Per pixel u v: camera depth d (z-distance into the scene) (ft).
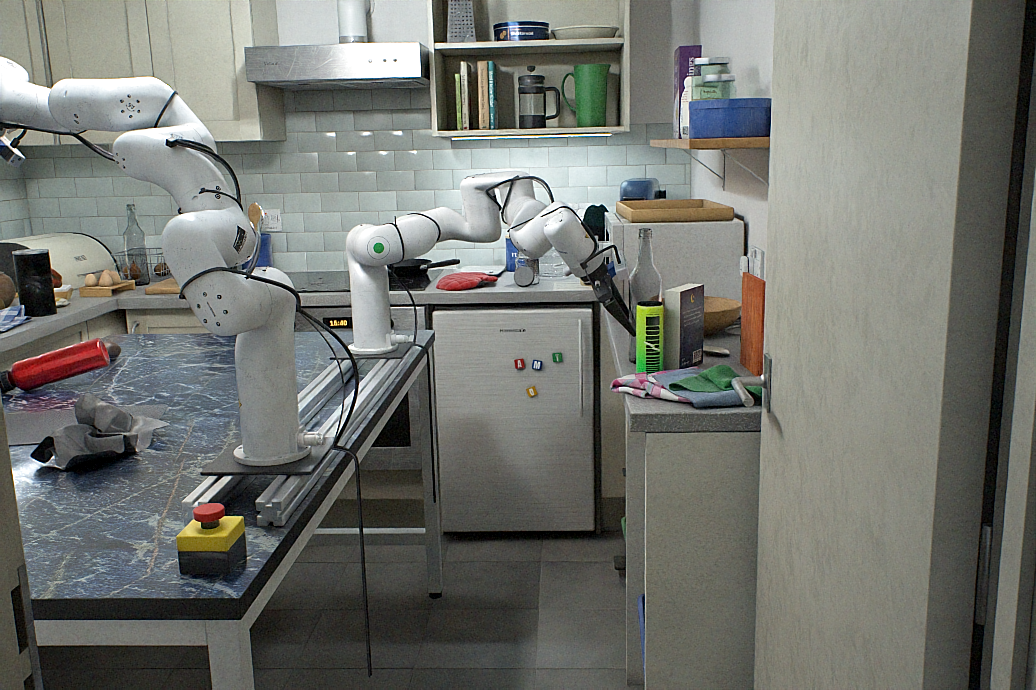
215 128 11.189
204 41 11.008
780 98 4.820
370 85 11.433
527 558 10.657
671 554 5.884
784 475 4.776
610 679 8.239
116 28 11.023
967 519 2.649
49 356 7.292
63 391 7.304
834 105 3.727
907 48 2.854
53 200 12.524
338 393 7.037
